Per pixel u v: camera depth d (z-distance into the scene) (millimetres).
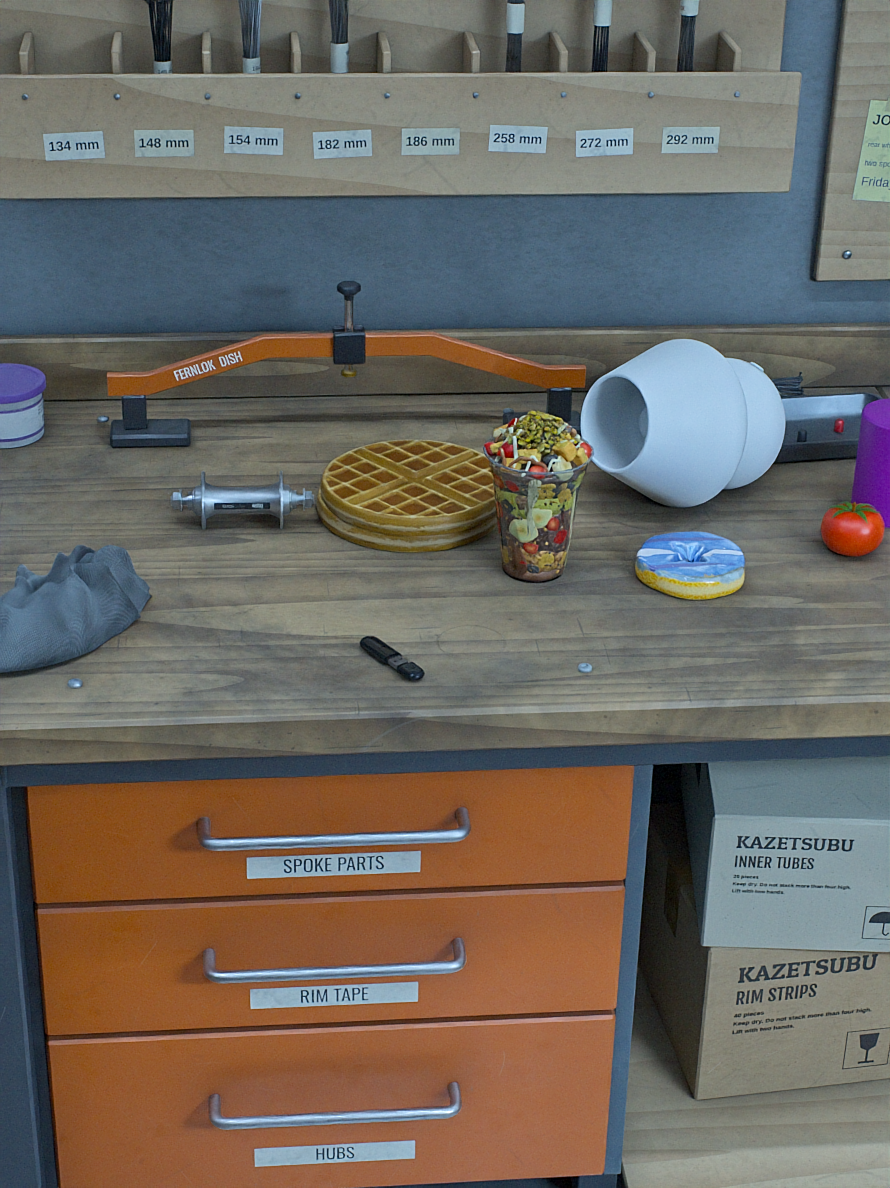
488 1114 2031
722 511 2079
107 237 2213
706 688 1788
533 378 2198
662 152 2124
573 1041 1999
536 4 2127
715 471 2014
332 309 2274
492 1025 1980
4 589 1909
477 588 1931
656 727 1774
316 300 2268
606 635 1862
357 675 1793
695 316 2319
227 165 2087
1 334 2251
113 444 2169
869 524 1976
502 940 1935
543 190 2130
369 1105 2011
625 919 1960
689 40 2120
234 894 1882
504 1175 2069
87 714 1730
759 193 2260
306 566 1960
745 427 2009
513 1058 2001
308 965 1926
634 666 1817
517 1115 2035
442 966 1894
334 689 1773
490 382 2308
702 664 1823
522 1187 2170
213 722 1731
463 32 2133
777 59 2177
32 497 2071
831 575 1969
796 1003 2221
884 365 2344
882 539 2035
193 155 2079
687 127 2114
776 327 2315
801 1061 2261
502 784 1855
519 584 1940
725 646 1850
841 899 2133
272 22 2110
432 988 1953
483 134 2098
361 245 2244
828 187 2247
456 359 2180
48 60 2106
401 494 2008
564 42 2147
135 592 1873
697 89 2097
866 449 2039
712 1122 2233
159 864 1859
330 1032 1965
